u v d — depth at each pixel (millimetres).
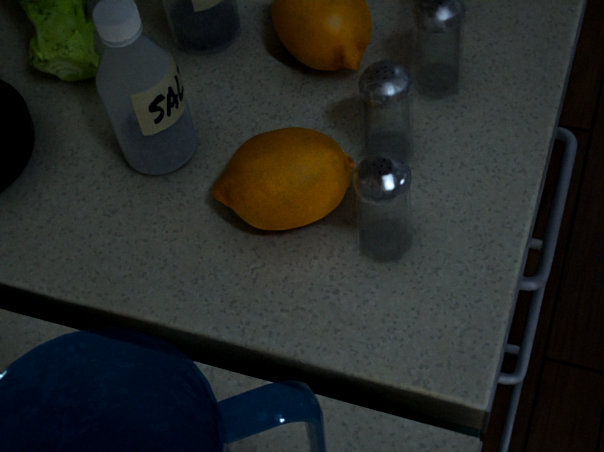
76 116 818
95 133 805
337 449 635
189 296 710
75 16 805
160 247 737
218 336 691
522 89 785
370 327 682
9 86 809
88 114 818
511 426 1177
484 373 654
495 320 675
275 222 696
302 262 717
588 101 1908
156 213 754
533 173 739
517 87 786
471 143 760
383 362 666
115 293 718
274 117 795
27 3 795
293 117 793
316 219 707
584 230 1749
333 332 682
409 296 692
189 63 838
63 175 785
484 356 661
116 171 781
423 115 781
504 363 1624
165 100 709
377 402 693
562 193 830
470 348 665
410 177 648
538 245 1020
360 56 777
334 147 702
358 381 670
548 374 1606
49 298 730
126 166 783
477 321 676
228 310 701
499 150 754
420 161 756
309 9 765
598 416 1558
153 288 717
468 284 692
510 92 784
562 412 1568
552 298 1681
